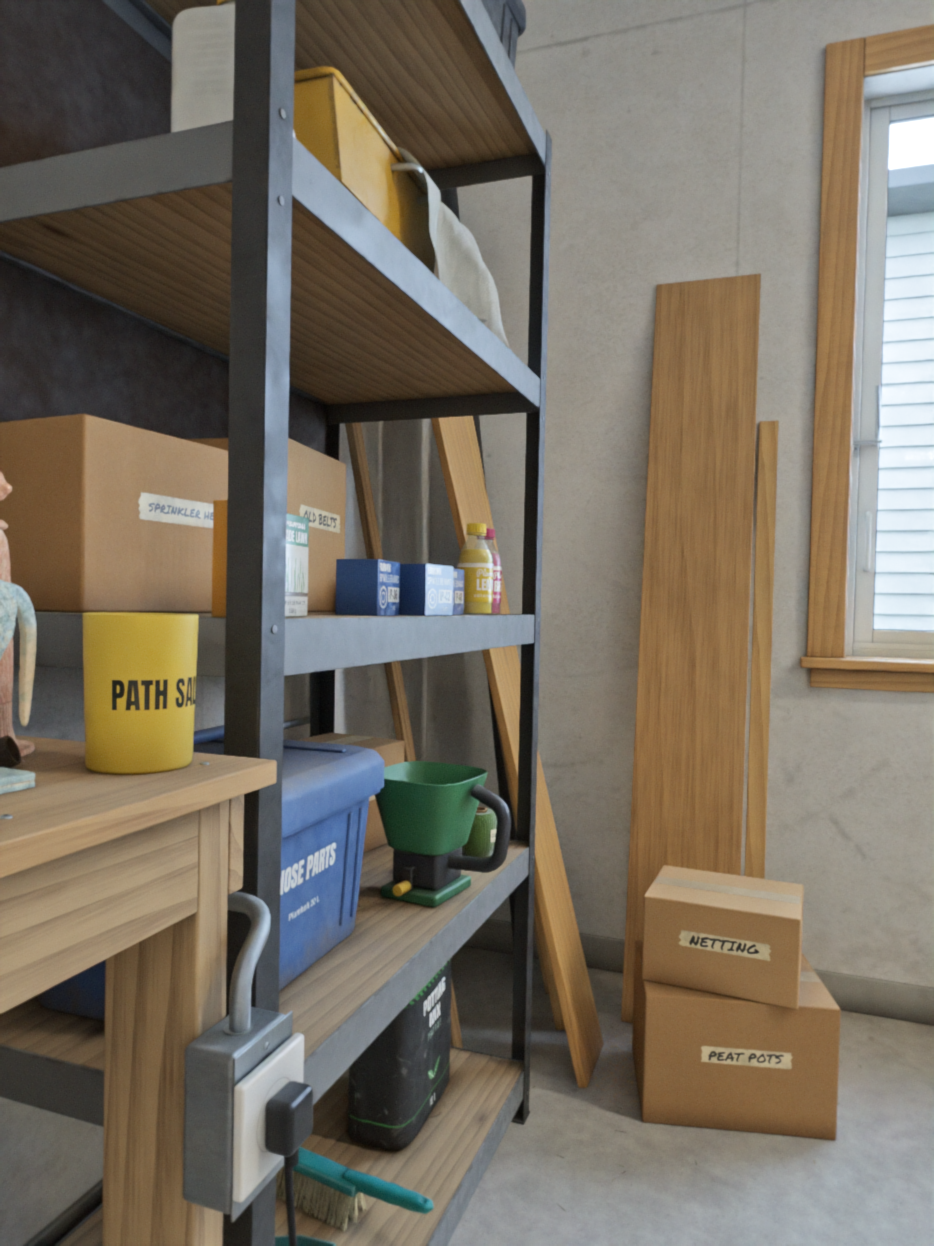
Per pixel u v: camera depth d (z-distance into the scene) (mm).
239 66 739
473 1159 1352
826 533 2086
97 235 960
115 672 603
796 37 2109
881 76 2049
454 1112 1477
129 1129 662
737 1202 1410
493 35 1277
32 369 1069
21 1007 938
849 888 2097
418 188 1264
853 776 2090
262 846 751
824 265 2078
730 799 1998
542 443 1599
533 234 1615
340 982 1017
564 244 2317
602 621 2297
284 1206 1239
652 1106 1618
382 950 1113
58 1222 1213
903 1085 1771
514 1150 1532
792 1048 1584
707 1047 1602
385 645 982
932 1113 1674
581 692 2320
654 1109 1618
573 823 2333
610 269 2275
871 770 2076
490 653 1784
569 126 2307
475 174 1648
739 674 2028
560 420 2328
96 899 540
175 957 645
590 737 2313
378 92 1426
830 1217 1380
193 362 1361
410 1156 1357
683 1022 1608
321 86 1006
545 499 2346
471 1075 1594
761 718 2054
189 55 846
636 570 2264
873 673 2057
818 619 2095
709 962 1625
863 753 2082
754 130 2146
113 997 666
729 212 2169
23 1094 846
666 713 2073
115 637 602
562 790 2343
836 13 2077
